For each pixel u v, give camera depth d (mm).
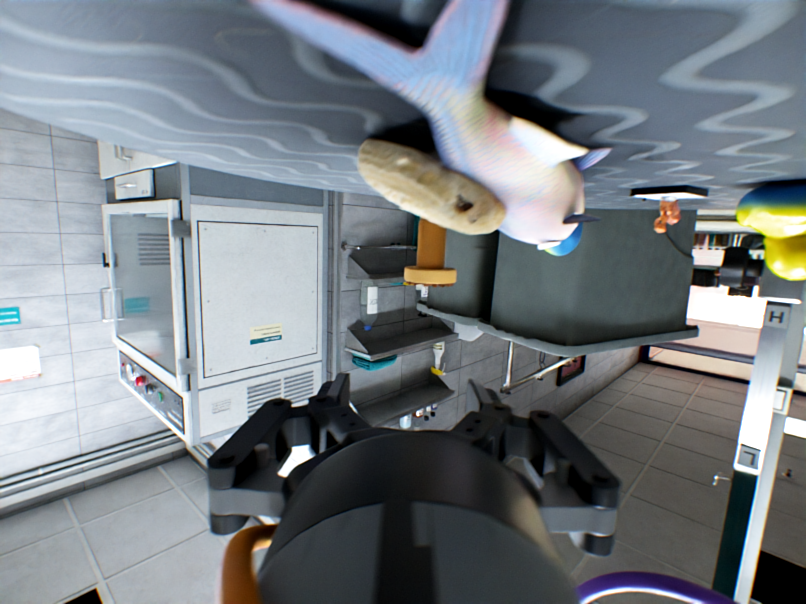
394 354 2032
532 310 879
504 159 112
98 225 2849
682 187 243
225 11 67
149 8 67
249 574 69
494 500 88
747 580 1427
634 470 3539
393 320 2270
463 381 2888
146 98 115
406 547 69
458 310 1105
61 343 2792
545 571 75
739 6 61
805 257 216
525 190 132
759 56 76
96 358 2950
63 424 2863
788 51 74
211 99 114
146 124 145
